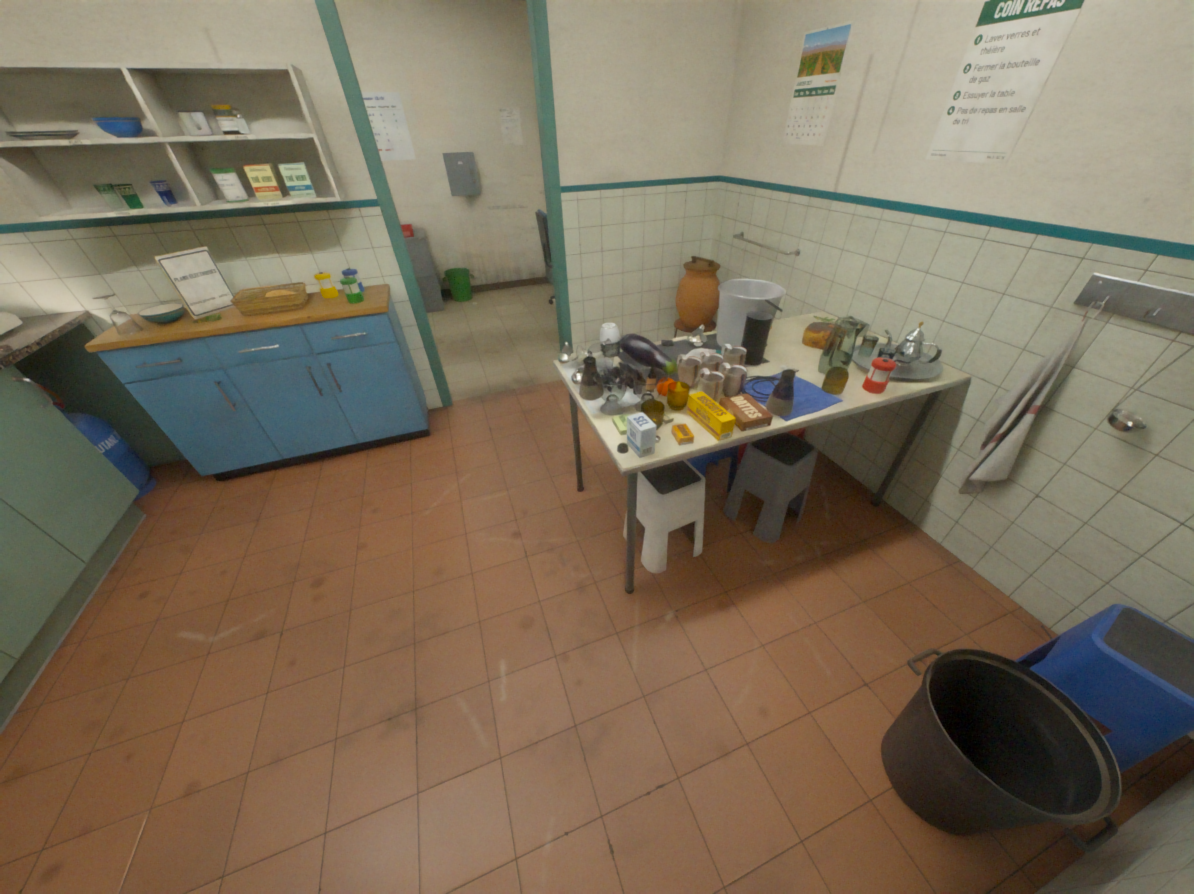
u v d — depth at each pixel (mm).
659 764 1294
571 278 2774
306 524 2116
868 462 2192
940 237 1632
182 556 1973
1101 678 1138
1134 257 1190
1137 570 1339
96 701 1474
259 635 1654
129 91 1694
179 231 1985
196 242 2028
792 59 2050
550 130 2263
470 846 1156
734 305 1727
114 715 1437
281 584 1838
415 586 1816
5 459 1560
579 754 1319
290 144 1944
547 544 1982
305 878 1113
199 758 1332
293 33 1765
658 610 1701
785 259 2386
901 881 1085
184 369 1974
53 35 1565
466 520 2114
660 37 2208
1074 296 1323
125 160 1796
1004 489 1635
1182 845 858
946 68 1493
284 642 1629
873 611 1678
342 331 2117
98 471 1916
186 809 1232
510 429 2739
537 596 1764
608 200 2575
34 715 1442
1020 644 1561
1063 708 1042
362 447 2589
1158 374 1201
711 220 2883
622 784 1257
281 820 1208
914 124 1628
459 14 3652
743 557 1898
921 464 1925
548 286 5144
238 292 2074
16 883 1118
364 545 2001
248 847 1164
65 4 1537
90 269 1954
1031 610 1649
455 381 3273
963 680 1195
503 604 1738
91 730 1402
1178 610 1276
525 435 2682
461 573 1863
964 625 1624
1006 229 1440
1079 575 1481
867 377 1550
